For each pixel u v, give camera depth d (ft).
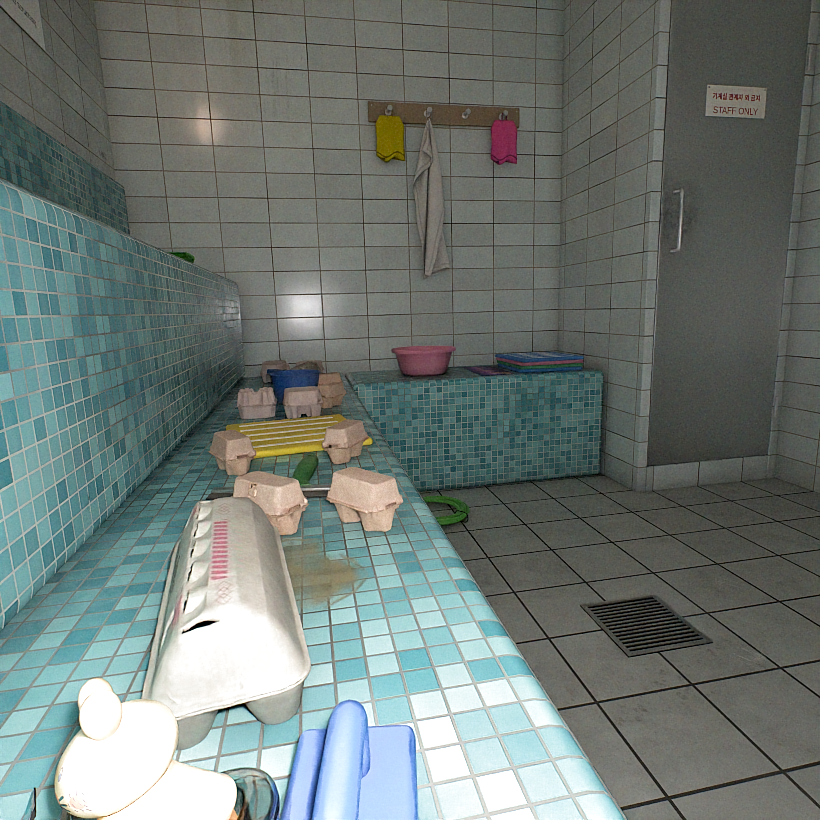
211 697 1.087
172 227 7.181
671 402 6.620
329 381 5.905
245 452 2.961
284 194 7.390
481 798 0.978
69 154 5.322
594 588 4.500
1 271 1.606
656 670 3.475
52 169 4.927
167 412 3.354
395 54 7.363
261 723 1.173
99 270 2.384
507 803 0.967
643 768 2.747
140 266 2.995
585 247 7.556
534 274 8.318
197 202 7.189
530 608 4.231
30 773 1.061
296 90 7.191
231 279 7.444
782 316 6.721
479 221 8.000
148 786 0.726
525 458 7.176
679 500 6.434
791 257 6.596
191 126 7.017
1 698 1.275
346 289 7.782
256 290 7.535
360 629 1.508
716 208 6.282
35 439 1.737
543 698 1.232
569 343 8.200
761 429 6.965
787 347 6.821
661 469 6.755
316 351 7.851
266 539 1.643
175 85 6.897
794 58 6.150
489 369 7.661
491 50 7.608
